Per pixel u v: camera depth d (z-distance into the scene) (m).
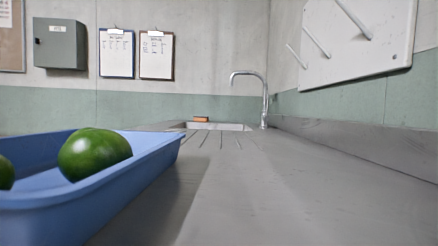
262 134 0.775
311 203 0.210
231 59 1.454
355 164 0.379
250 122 1.468
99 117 1.485
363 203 0.217
